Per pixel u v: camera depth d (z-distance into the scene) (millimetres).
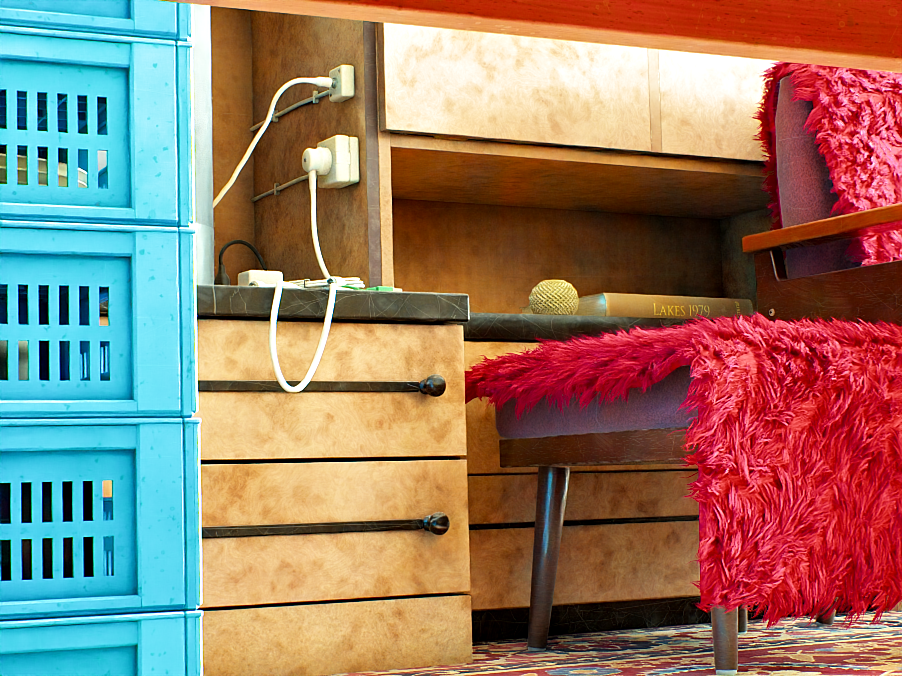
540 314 2453
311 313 2052
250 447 2016
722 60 2666
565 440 2184
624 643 2337
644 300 2649
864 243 2402
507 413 2282
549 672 2003
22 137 1143
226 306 2000
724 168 2676
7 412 1116
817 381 1912
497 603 2391
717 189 2822
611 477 2501
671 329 2012
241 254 2683
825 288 2430
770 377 1893
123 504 1151
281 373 2043
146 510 1149
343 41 2440
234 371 2014
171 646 1147
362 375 2095
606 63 2558
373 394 2100
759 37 730
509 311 2912
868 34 755
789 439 1899
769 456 1882
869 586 1932
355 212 2399
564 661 2122
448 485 2140
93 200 1159
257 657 2002
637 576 2508
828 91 2517
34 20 1144
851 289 2385
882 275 2334
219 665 1978
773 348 1919
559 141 2506
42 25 1148
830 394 1933
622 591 2494
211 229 2208
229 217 2679
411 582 2104
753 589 1857
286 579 2024
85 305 1416
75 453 1140
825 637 2344
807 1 743
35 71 1150
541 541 2265
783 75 2592
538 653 2231
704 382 1842
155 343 1160
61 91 1156
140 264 1160
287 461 2517
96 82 1167
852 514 1935
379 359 2108
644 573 2515
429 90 2407
